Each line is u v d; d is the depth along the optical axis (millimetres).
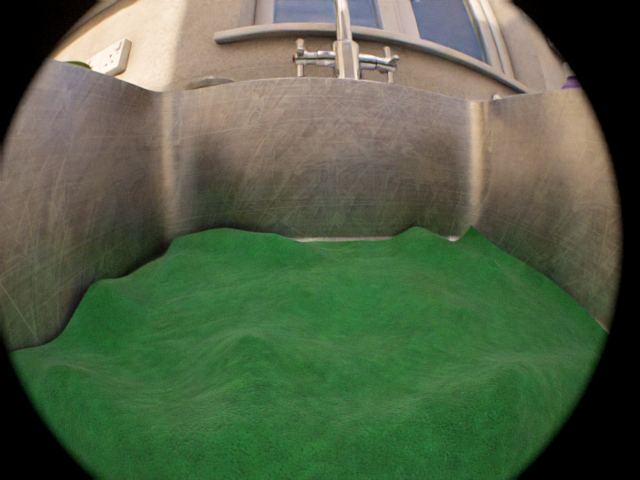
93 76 101
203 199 275
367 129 258
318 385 88
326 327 151
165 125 232
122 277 176
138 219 207
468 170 261
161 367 99
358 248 273
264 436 51
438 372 91
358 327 154
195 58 344
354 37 334
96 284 122
